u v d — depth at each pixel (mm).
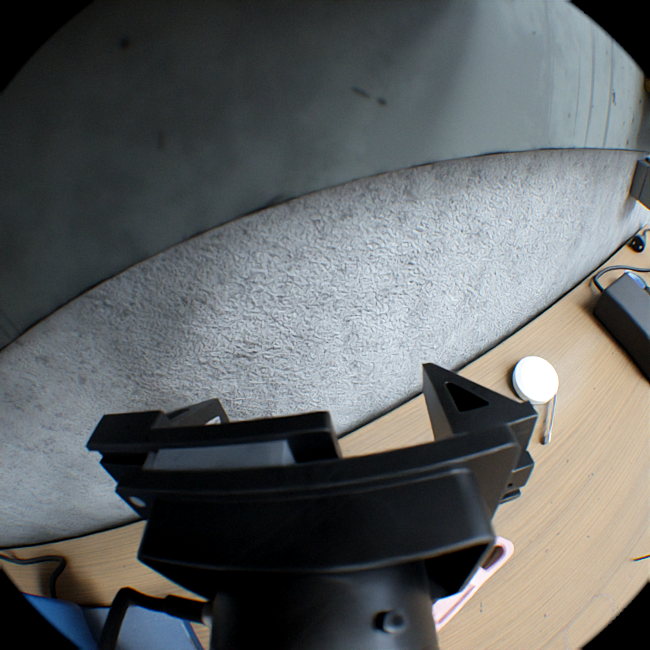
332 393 246
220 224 83
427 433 280
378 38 61
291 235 139
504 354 324
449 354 305
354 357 227
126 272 111
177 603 64
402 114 82
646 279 375
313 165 83
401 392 308
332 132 78
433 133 91
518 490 106
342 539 54
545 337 331
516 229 220
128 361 138
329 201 136
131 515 244
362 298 189
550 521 199
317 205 134
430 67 72
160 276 120
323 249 152
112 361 133
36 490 155
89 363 126
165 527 59
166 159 63
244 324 160
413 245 179
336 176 89
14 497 144
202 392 178
